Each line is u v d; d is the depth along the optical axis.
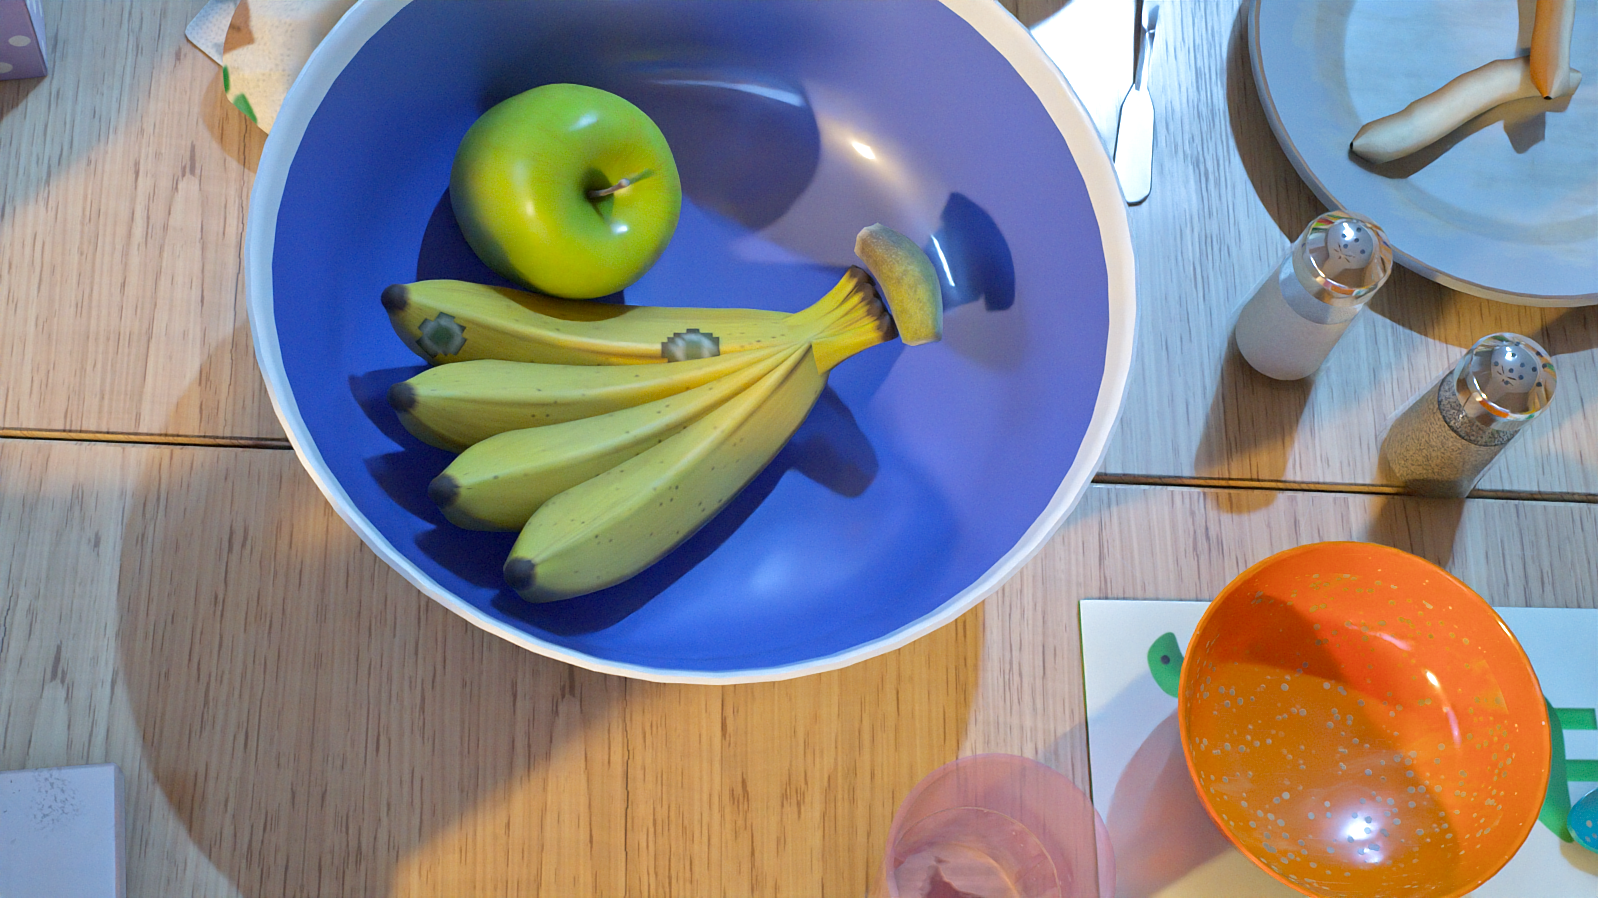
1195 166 0.942
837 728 0.840
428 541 0.801
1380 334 0.926
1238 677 0.852
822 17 0.864
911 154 0.881
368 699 0.822
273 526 0.840
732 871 0.817
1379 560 0.836
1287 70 0.943
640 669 0.724
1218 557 0.883
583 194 0.826
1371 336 0.925
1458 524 0.900
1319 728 0.855
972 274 0.873
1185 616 0.870
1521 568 0.897
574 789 0.820
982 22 0.832
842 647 0.754
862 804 0.831
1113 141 0.942
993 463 0.838
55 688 0.809
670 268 0.888
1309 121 0.936
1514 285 0.918
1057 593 0.869
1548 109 0.965
